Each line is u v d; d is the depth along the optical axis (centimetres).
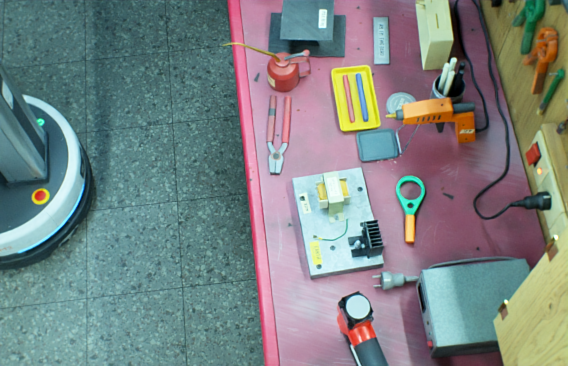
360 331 140.5
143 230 262.5
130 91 286.2
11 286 255.7
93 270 257.1
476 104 181.2
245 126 180.8
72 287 254.8
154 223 263.5
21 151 224.7
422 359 156.7
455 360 156.4
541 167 154.3
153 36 296.3
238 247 258.8
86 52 294.1
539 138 153.6
